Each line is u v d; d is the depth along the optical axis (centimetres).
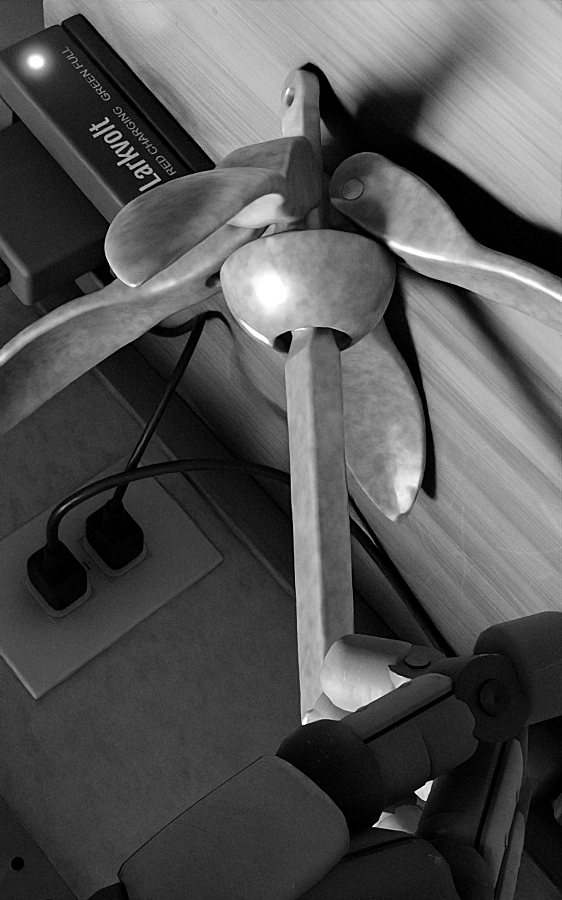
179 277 45.5
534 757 56.4
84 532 70.8
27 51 57.1
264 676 68.5
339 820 18.2
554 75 37.4
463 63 40.2
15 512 71.5
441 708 19.5
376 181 43.5
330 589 40.3
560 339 44.0
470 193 43.5
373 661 23.8
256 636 69.6
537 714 20.3
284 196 37.2
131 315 47.4
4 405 48.8
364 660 23.8
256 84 50.4
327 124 48.0
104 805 64.0
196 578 70.3
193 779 65.2
